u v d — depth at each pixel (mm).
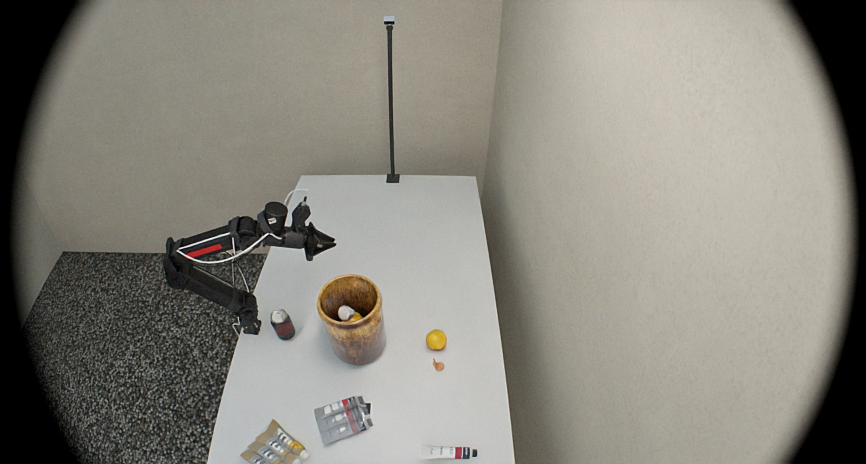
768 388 286
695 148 456
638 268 636
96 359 1603
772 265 309
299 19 1458
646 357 587
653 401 543
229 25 1415
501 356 1105
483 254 1426
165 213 2115
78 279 2054
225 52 1504
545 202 1152
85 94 1439
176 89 1580
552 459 989
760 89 302
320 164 1995
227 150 1873
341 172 2040
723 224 405
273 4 1388
